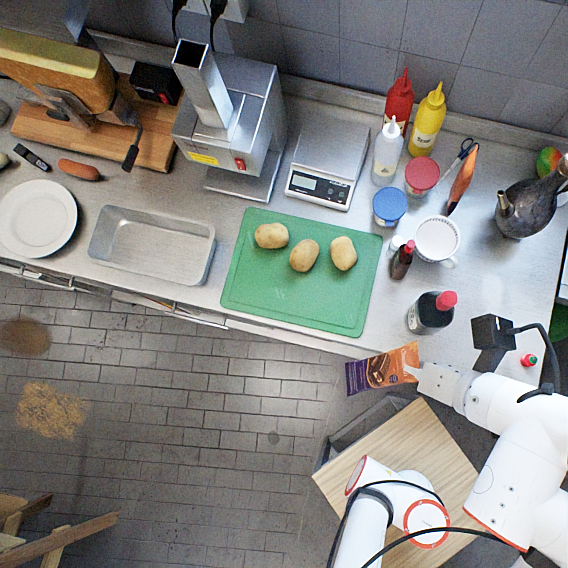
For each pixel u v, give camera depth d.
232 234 0.915
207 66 0.611
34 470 1.720
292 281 0.885
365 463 0.826
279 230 0.849
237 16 0.760
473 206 0.923
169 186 0.930
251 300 0.879
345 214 0.921
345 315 0.875
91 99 0.802
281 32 0.819
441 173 0.934
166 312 0.972
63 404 1.756
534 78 0.777
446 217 0.832
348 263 0.846
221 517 1.694
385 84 0.886
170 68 0.969
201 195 0.927
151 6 0.836
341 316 0.875
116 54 0.972
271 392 1.762
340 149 0.893
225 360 1.780
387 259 0.907
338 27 0.774
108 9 0.873
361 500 0.756
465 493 1.000
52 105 0.875
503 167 0.935
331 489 1.002
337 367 1.775
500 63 0.763
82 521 1.692
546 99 0.818
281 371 1.774
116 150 0.909
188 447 1.732
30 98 0.895
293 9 0.760
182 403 1.756
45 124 0.918
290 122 0.951
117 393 1.762
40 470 1.720
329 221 0.919
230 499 1.704
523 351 0.879
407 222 0.918
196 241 0.911
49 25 0.609
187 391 1.763
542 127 0.895
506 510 0.364
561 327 1.416
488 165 0.936
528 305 0.893
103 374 1.773
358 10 0.729
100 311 1.810
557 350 1.682
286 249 0.894
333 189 0.898
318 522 1.691
